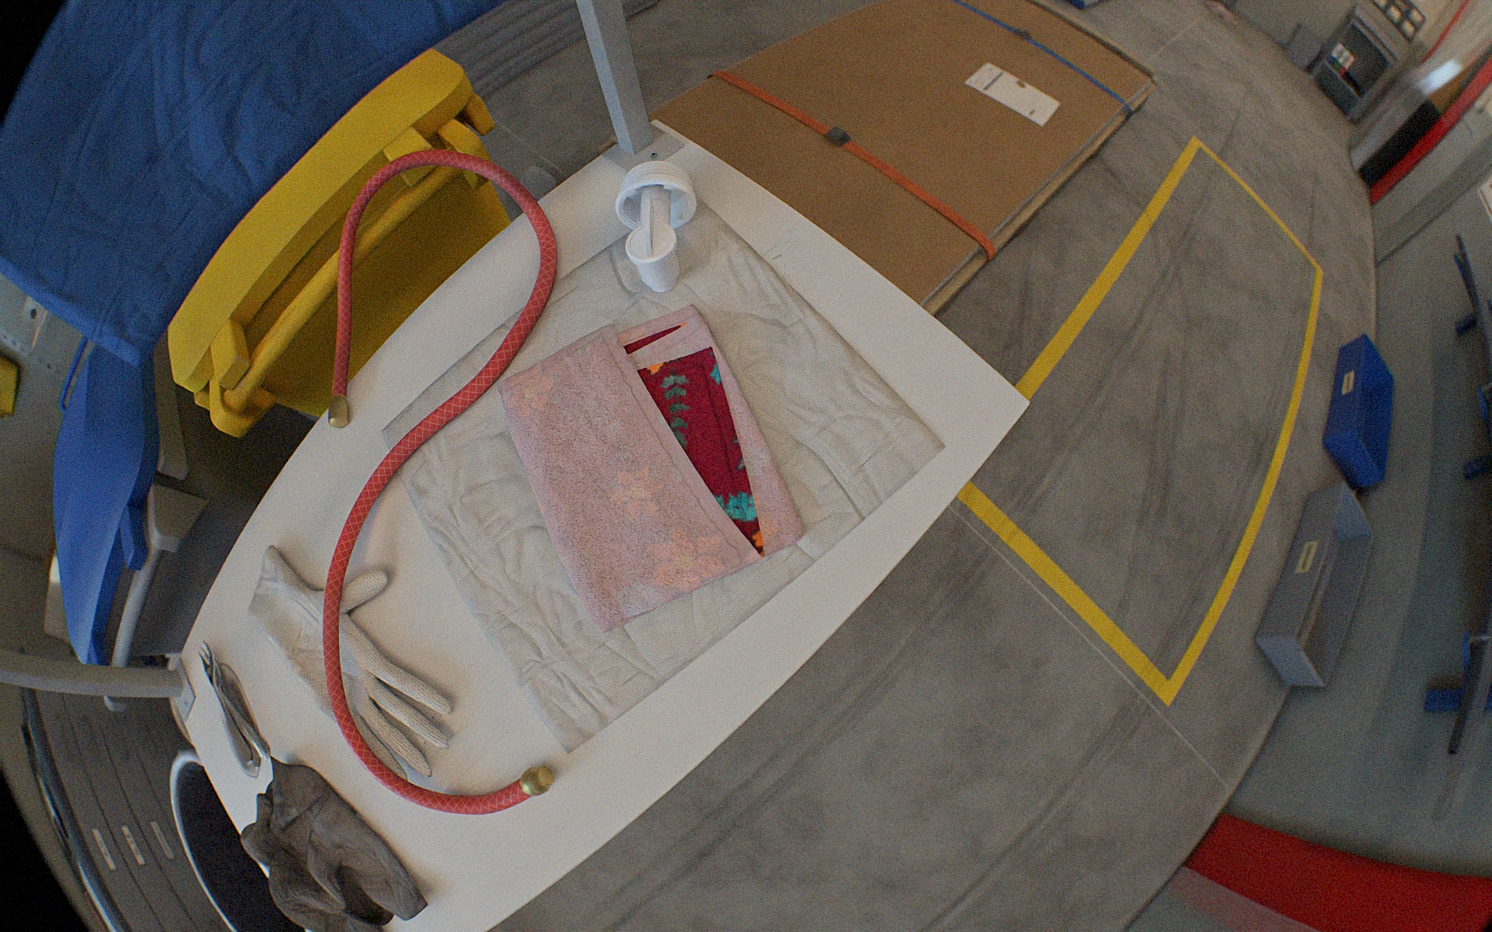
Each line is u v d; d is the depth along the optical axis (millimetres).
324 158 340
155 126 59
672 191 392
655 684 315
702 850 953
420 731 283
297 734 281
